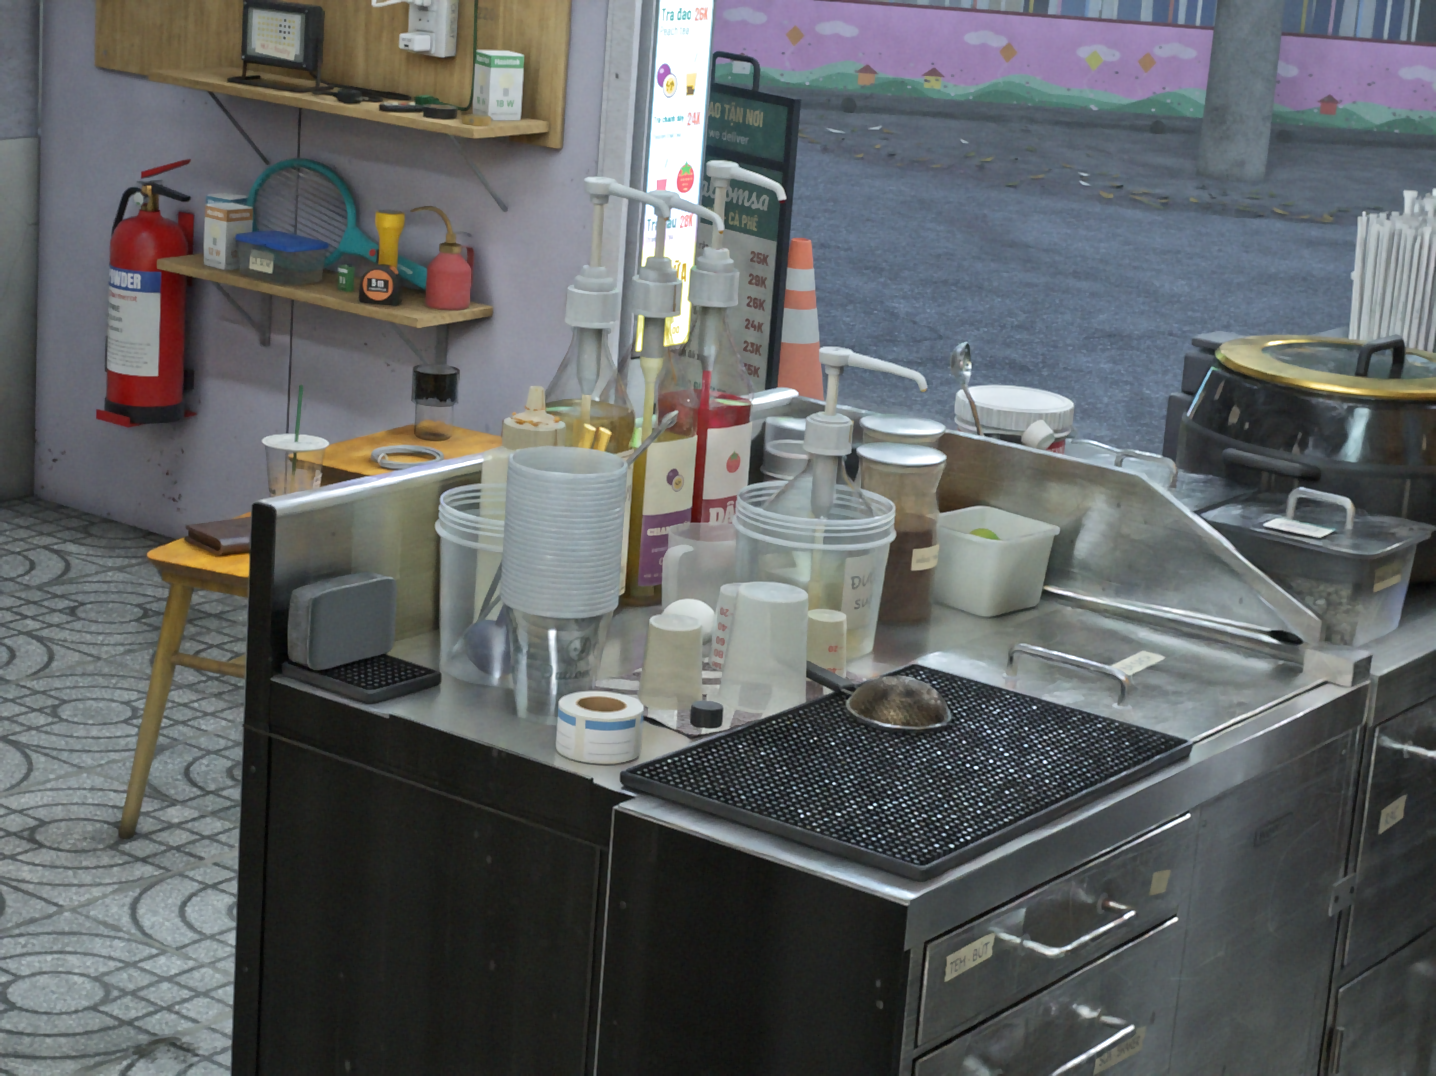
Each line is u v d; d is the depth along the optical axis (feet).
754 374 21.222
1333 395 9.804
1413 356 10.352
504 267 17.730
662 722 8.091
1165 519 9.273
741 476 9.388
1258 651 9.159
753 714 8.227
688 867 7.372
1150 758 8.065
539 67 17.265
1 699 16.412
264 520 8.152
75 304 19.959
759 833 7.355
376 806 8.090
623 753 7.768
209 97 18.924
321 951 8.306
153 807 15.004
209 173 19.032
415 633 8.715
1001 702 8.424
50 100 19.782
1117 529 9.378
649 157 17.231
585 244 17.345
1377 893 9.380
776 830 7.334
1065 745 8.115
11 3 19.481
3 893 13.802
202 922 13.650
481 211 17.764
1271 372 9.898
